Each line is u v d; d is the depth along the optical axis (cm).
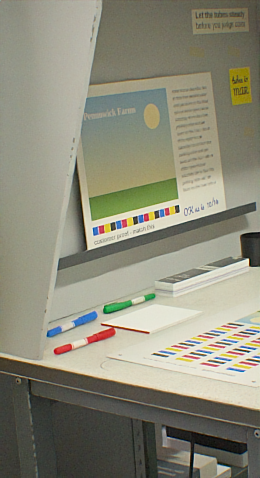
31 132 152.1
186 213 206.1
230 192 220.7
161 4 198.6
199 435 310.5
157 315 180.7
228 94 217.6
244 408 136.3
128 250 196.7
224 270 204.2
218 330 170.3
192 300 190.8
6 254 160.6
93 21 140.6
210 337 166.7
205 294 194.5
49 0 145.0
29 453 172.7
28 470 173.8
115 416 244.2
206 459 289.9
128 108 192.7
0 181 158.3
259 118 227.2
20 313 161.2
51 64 147.1
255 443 142.1
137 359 157.8
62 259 179.0
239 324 172.9
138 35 194.1
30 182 154.2
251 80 223.8
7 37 151.6
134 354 160.4
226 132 218.0
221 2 213.5
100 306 190.9
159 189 199.7
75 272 186.0
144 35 195.5
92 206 185.6
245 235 218.0
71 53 144.3
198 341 165.0
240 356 155.9
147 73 197.0
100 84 186.9
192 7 206.1
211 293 194.9
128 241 191.9
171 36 201.7
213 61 212.7
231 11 216.3
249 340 163.6
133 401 149.0
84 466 237.1
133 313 183.0
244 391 140.9
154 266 203.0
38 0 146.3
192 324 174.8
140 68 195.3
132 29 192.7
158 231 198.4
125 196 192.3
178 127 204.0
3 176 157.7
